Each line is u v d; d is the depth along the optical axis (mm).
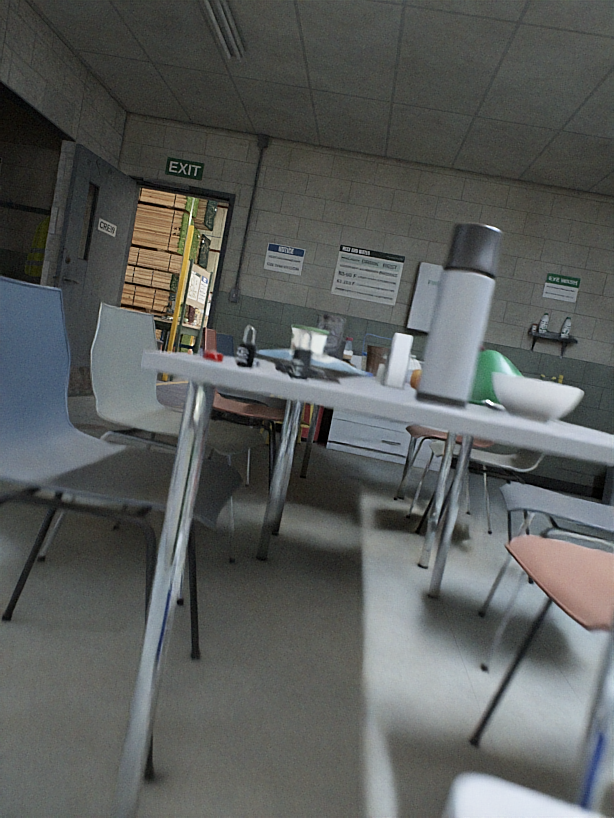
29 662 1336
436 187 5662
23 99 4268
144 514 1115
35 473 1150
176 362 800
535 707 1580
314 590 2077
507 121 4446
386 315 5787
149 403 2168
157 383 8562
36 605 1594
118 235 5762
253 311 5895
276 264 5840
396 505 3687
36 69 4351
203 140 5818
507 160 5179
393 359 1443
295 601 1953
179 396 7430
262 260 5852
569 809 668
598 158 4774
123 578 1868
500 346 5716
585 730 859
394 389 1367
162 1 3747
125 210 5789
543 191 5581
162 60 4572
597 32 3203
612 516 1955
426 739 1343
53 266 5166
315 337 1540
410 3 3273
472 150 5114
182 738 1186
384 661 1667
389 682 1559
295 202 5785
